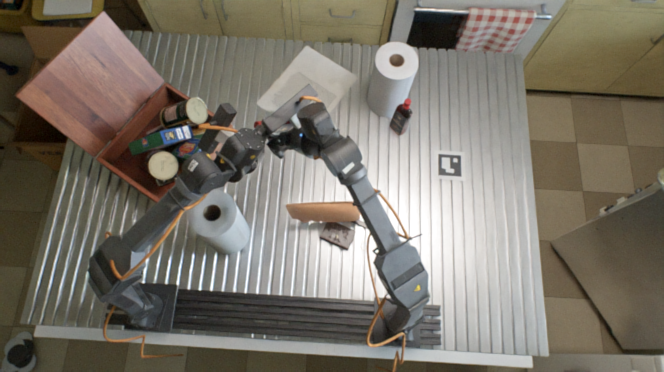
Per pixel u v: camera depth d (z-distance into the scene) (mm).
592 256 1852
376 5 1813
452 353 1314
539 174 2264
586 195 2233
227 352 1982
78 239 1399
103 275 920
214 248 1332
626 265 1695
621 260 1707
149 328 1286
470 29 1756
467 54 1630
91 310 1337
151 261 1381
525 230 1429
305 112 891
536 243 1416
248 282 1378
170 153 1329
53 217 1420
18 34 2477
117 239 904
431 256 1403
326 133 873
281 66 1616
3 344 1979
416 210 1444
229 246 1304
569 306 2064
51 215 1422
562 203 2218
